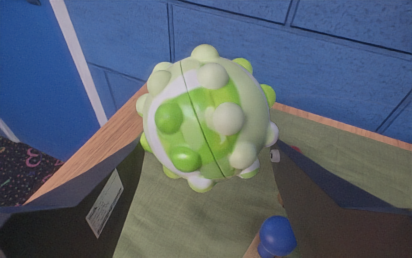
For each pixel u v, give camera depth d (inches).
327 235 3.11
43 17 23.92
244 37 16.00
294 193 3.92
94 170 3.65
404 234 2.01
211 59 3.94
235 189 11.91
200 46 4.00
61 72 29.34
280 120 15.20
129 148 4.38
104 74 25.02
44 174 52.01
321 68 15.28
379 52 13.35
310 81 16.17
